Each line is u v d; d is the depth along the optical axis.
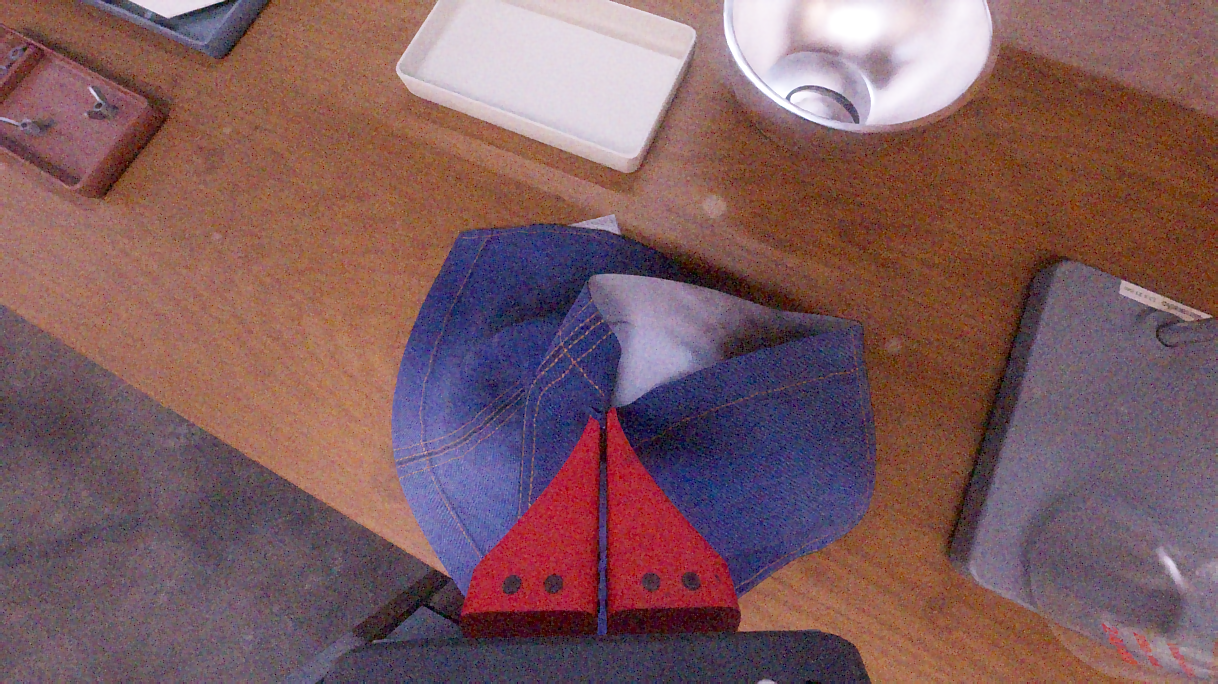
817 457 0.183
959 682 0.218
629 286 0.179
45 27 0.344
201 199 0.301
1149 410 0.224
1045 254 0.265
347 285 0.281
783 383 0.176
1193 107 0.282
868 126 0.216
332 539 1.085
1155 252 0.262
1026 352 0.237
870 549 0.234
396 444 0.255
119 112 0.316
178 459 1.147
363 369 0.268
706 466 0.174
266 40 0.329
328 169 0.301
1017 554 0.212
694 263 0.274
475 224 0.287
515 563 0.099
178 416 1.173
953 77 0.245
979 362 0.253
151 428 1.169
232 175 0.304
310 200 0.296
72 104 0.320
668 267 0.265
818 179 0.283
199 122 0.315
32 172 0.313
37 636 1.064
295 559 1.078
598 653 0.080
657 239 0.278
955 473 0.240
